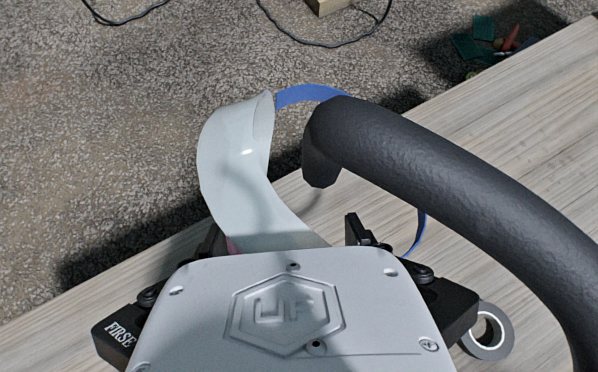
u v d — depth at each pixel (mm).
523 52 590
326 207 477
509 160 506
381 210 475
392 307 110
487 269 442
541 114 538
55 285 1301
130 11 1886
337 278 125
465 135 523
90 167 1502
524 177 495
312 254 143
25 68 1726
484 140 520
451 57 1748
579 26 614
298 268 132
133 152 1531
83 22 1854
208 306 115
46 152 1533
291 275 130
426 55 1754
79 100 1646
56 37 1810
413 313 108
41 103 1640
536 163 504
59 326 417
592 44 597
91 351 406
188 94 1659
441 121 534
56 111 1621
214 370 90
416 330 101
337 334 99
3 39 1805
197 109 1624
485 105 546
